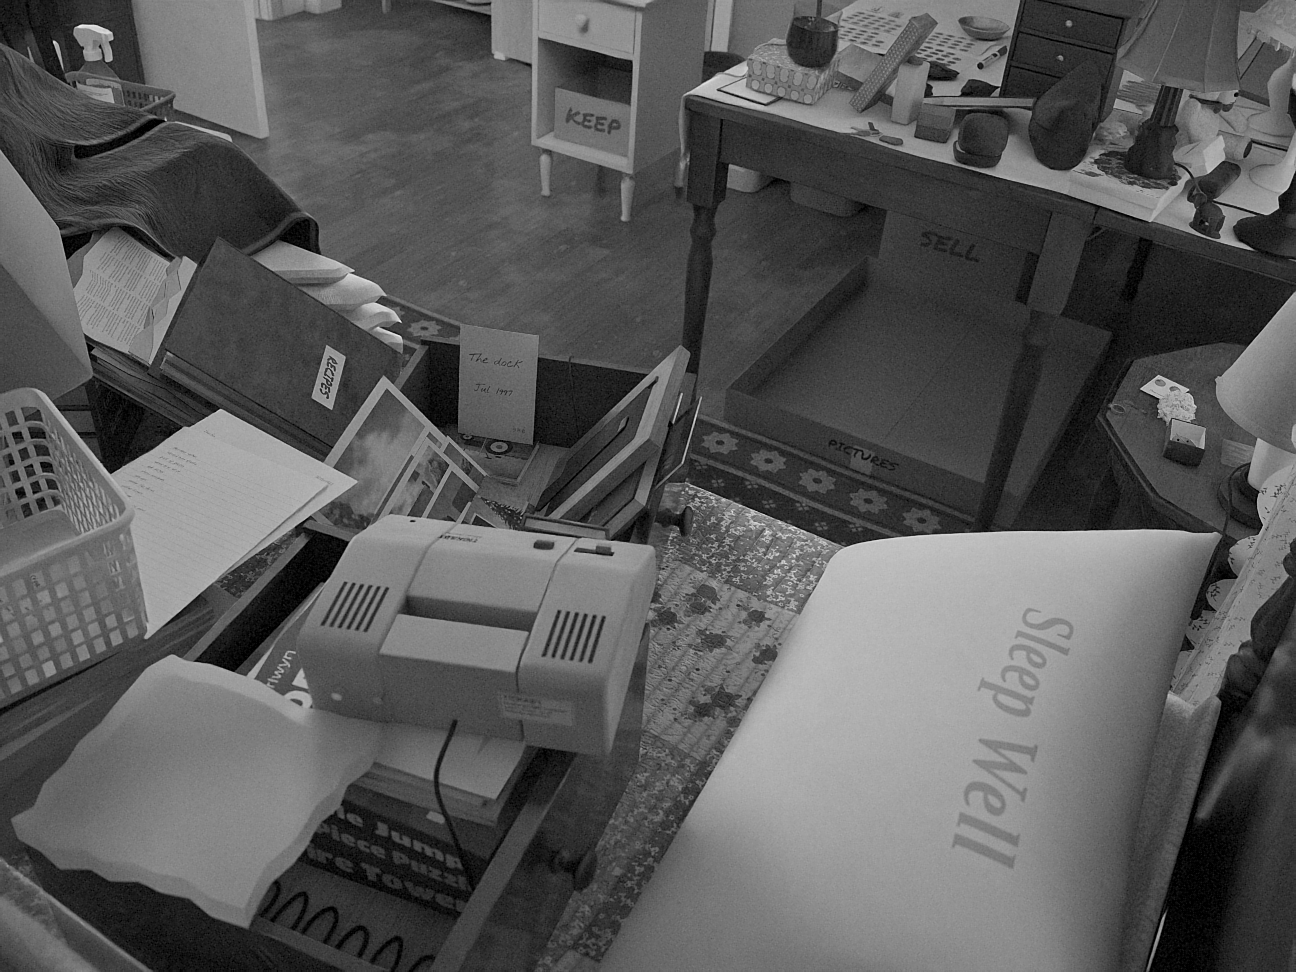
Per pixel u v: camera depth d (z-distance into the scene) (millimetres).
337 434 1491
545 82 3418
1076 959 805
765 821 956
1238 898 849
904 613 1098
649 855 1130
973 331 3102
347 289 1748
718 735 1251
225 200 1763
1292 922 665
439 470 1447
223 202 1760
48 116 1742
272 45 4552
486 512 1437
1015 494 2422
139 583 1051
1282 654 1126
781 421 2635
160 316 1479
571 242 3370
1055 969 797
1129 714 982
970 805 891
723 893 928
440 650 940
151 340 1437
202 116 3907
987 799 892
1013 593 1084
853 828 910
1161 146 1818
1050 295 1963
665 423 1312
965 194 1961
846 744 977
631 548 1069
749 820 967
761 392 2810
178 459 1287
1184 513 1533
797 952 870
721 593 1425
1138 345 3111
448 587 995
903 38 1987
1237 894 859
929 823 889
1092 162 1886
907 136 2032
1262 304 3347
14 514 1306
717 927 912
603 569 1009
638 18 3115
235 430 1334
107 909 907
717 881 939
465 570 1010
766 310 3130
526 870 912
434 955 1017
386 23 4833
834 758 971
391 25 4816
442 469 1452
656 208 3580
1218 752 1298
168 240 1646
